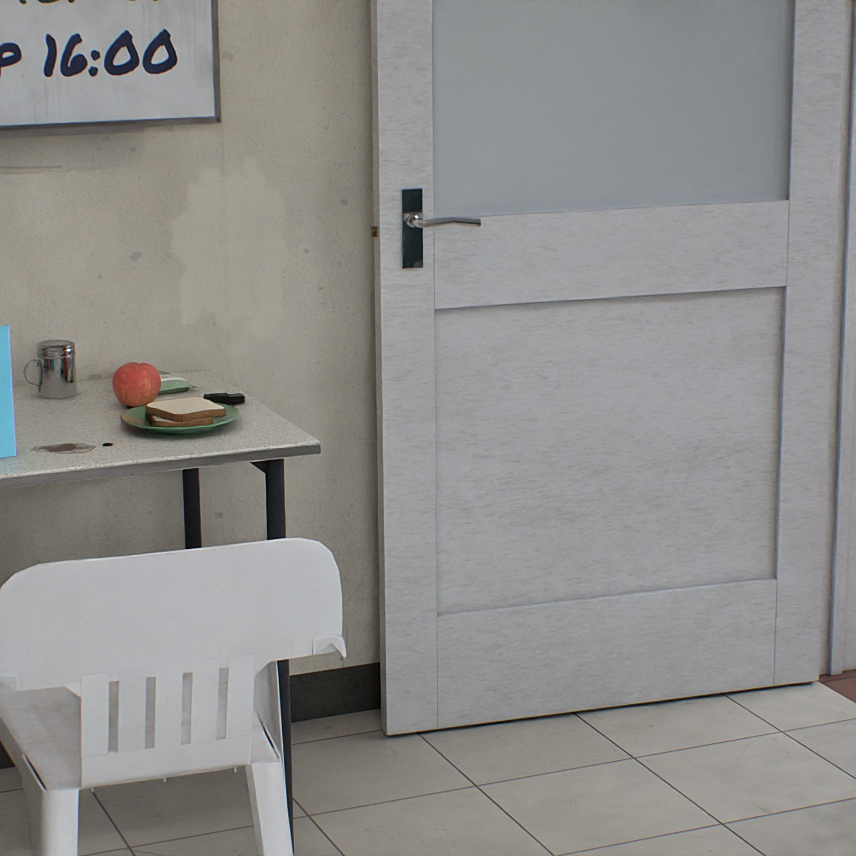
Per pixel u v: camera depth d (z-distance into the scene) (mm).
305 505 4117
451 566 4089
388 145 3846
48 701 3172
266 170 3937
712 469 4218
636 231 4036
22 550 3912
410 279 3917
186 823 3740
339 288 4046
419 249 3904
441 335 3976
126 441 3415
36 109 3732
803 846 3625
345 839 3669
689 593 4250
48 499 3911
